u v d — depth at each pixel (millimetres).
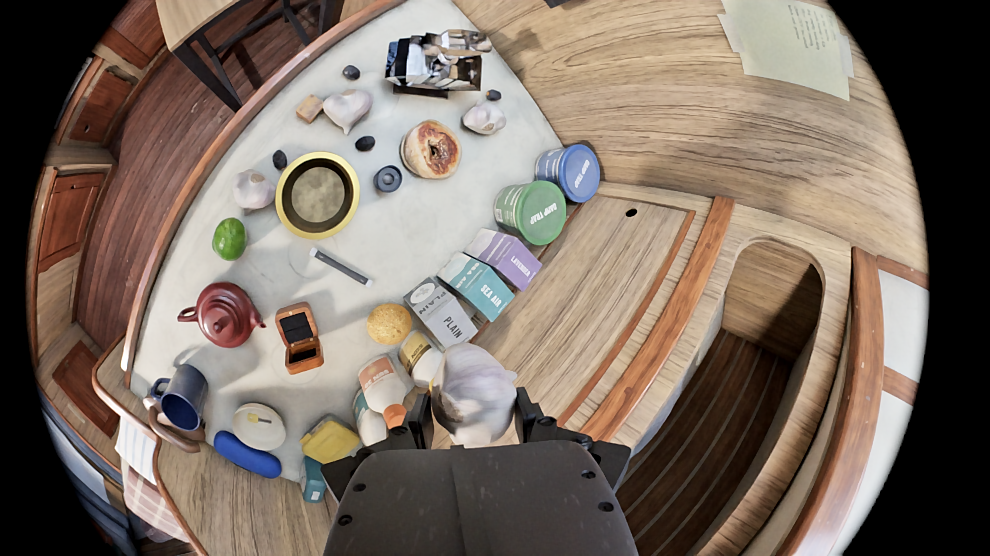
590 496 73
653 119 335
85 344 373
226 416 363
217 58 513
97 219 403
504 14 321
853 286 120
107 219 456
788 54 82
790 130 152
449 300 413
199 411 270
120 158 422
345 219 339
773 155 202
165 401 236
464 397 152
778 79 119
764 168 230
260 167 307
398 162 410
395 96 370
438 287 453
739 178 283
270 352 390
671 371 282
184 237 267
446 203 471
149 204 618
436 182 451
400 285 477
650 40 221
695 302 298
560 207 484
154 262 223
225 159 273
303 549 314
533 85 448
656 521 358
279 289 375
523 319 490
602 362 356
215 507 240
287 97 290
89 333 428
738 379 477
